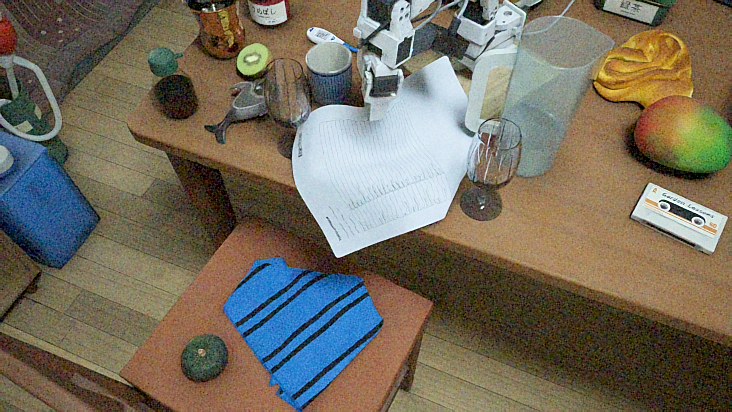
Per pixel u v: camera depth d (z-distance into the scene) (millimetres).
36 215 1389
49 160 1380
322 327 953
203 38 912
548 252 731
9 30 1337
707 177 791
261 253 1051
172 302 1473
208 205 1050
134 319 1449
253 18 984
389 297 995
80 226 1545
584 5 1003
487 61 680
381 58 644
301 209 1624
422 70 789
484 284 1479
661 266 716
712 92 879
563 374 1344
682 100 758
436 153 780
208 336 916
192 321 980
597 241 738
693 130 737
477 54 825
